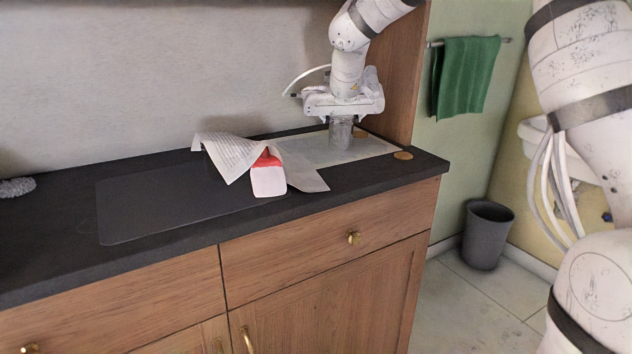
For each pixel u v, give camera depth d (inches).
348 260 32.70
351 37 24.46
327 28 39.78
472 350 22.55
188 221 24.06
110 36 29.61
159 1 30.45
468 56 49.98
